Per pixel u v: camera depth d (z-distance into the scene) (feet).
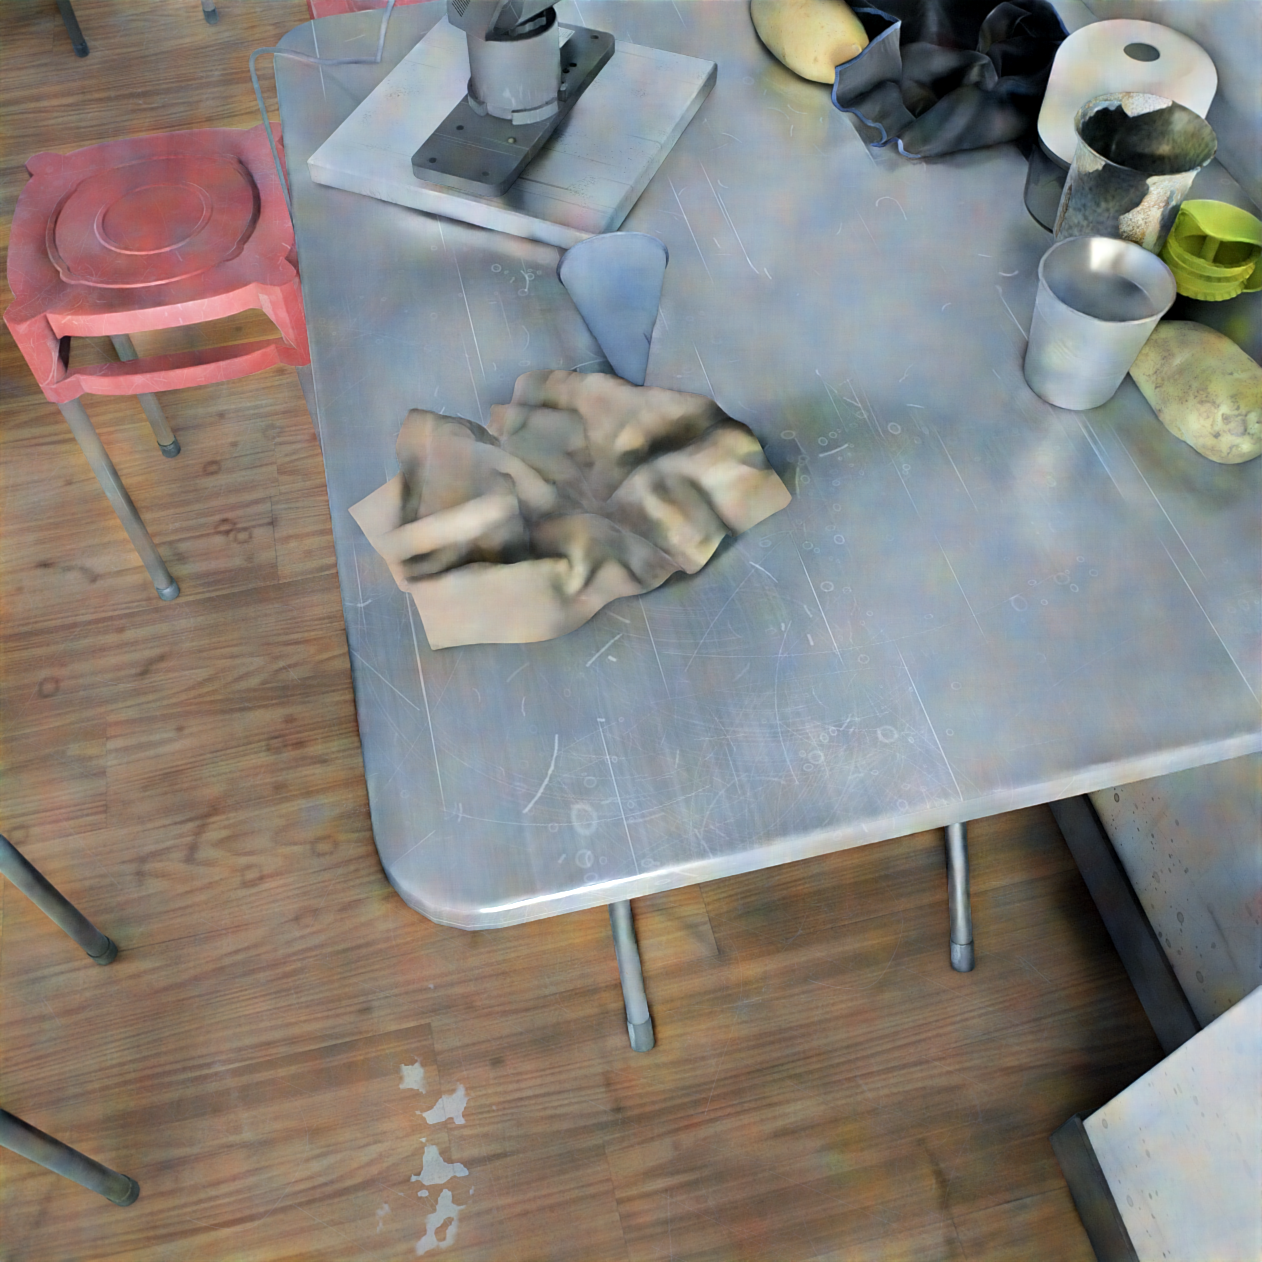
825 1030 4.134
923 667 2.046
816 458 2.308
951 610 2.110
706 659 2.058
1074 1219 3.793
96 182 4.284
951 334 2.496
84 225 4.149
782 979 4.234
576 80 2.854
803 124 2.906
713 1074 4.056
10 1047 4.114
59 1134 3.956
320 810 4.608
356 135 2.795
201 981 4.242
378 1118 3.983
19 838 4.549
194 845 4.530
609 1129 3.960
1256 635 2.077
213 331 6.083
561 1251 3.758
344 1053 4.102
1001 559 2.171
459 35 3.028
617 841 1.874
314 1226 3.801
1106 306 2.369
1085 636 2.078
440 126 2.756
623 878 1.845
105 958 4.231
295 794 4.646
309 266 2.630
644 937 4.323
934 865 4.465
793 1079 4.044
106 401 5.819
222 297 3.939
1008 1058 4.075
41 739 4.786
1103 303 2.368
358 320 2.532
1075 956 4.269
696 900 4.398
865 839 1.933
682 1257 3.746
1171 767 1.997
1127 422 2.356
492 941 4.318
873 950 4.289
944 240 2.663
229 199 4.218
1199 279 2.470
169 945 4.315
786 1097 4.012
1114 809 4.144
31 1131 3.170
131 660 4.991
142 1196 3.850
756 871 4.459
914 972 4.243
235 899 4.411
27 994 4.217
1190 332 2.283
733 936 4.322
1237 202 2.736
